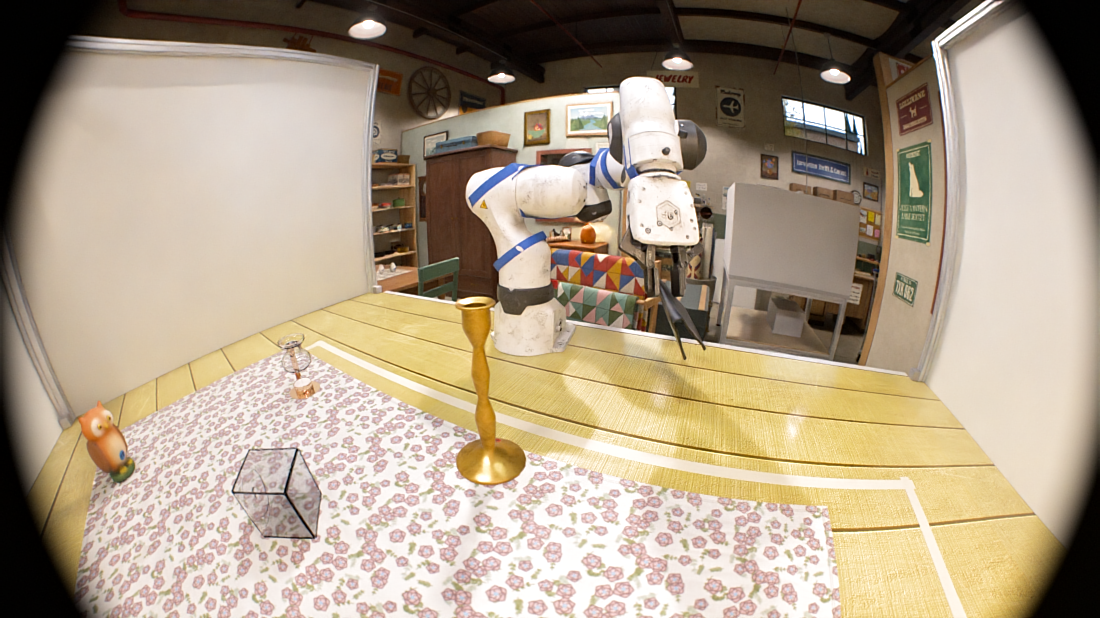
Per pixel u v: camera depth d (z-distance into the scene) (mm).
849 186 4385
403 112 4598
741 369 646
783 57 3954
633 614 203
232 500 231
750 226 2233
